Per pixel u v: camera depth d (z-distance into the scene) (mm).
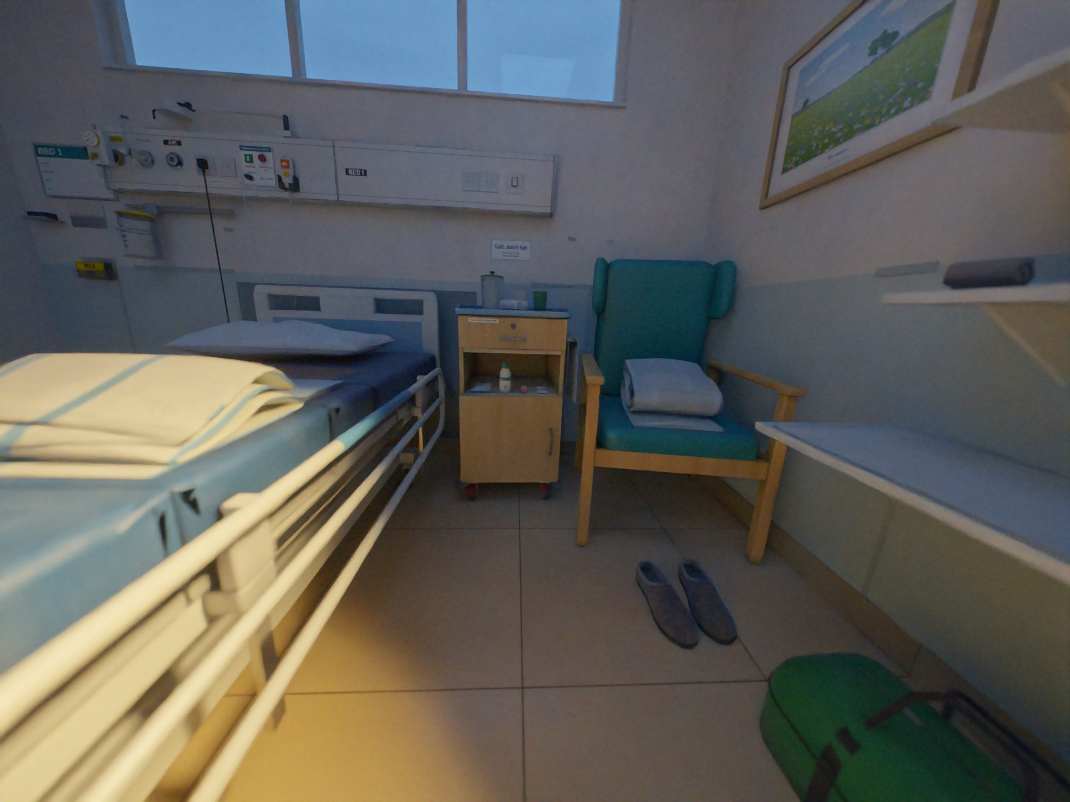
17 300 1622
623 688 800
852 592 997
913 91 872
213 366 585
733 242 1599
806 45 1193
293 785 617
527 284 1845
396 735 695
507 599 1034
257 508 430
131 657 365
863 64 1002
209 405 522
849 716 572
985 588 724
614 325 1667
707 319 1618
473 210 1705
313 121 1621
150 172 1570
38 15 1477
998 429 711
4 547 293
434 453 2034
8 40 1491
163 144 1547
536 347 1391
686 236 1831
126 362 569
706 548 1299
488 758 665
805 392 1043
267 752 661
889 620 898
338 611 971
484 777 638
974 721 470
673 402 1217
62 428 449
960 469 616
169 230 1695
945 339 802
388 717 725
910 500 537
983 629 725
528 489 1680
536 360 1855
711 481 1714
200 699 568
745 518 1459
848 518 1022
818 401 1133
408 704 750
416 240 1765
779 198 1300
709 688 807
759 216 1431
